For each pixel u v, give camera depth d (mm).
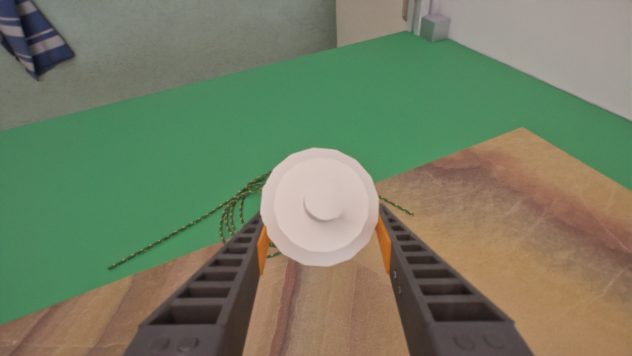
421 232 307
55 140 463
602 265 271
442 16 619
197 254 305
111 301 276
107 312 269
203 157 412
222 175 385
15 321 269
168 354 77
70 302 278
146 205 357
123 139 453
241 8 1422
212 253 305
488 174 356
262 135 439
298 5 1507
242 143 429
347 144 413
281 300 267
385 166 378
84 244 324
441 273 109
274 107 489
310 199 126
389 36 659
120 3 1249
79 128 482
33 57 1235
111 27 1282
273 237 142
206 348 79
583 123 412
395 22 1006
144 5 1282
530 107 446
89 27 1255
